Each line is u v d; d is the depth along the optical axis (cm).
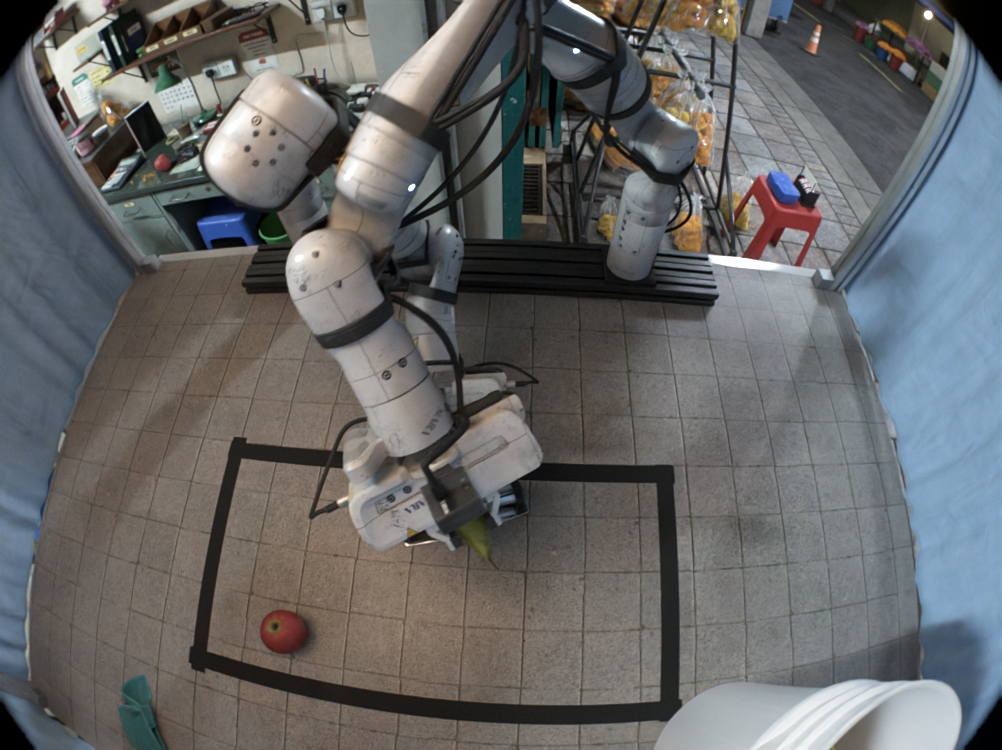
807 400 77.0
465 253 89.2
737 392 78.1
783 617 58.9
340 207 36.1
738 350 82.5
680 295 85.2
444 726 53.7
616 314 86.5
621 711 54.1
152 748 45.7
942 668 43.8
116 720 48.0
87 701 48.4
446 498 36.0
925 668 48.4
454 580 64.1
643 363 81.2
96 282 84.1
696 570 63.6
